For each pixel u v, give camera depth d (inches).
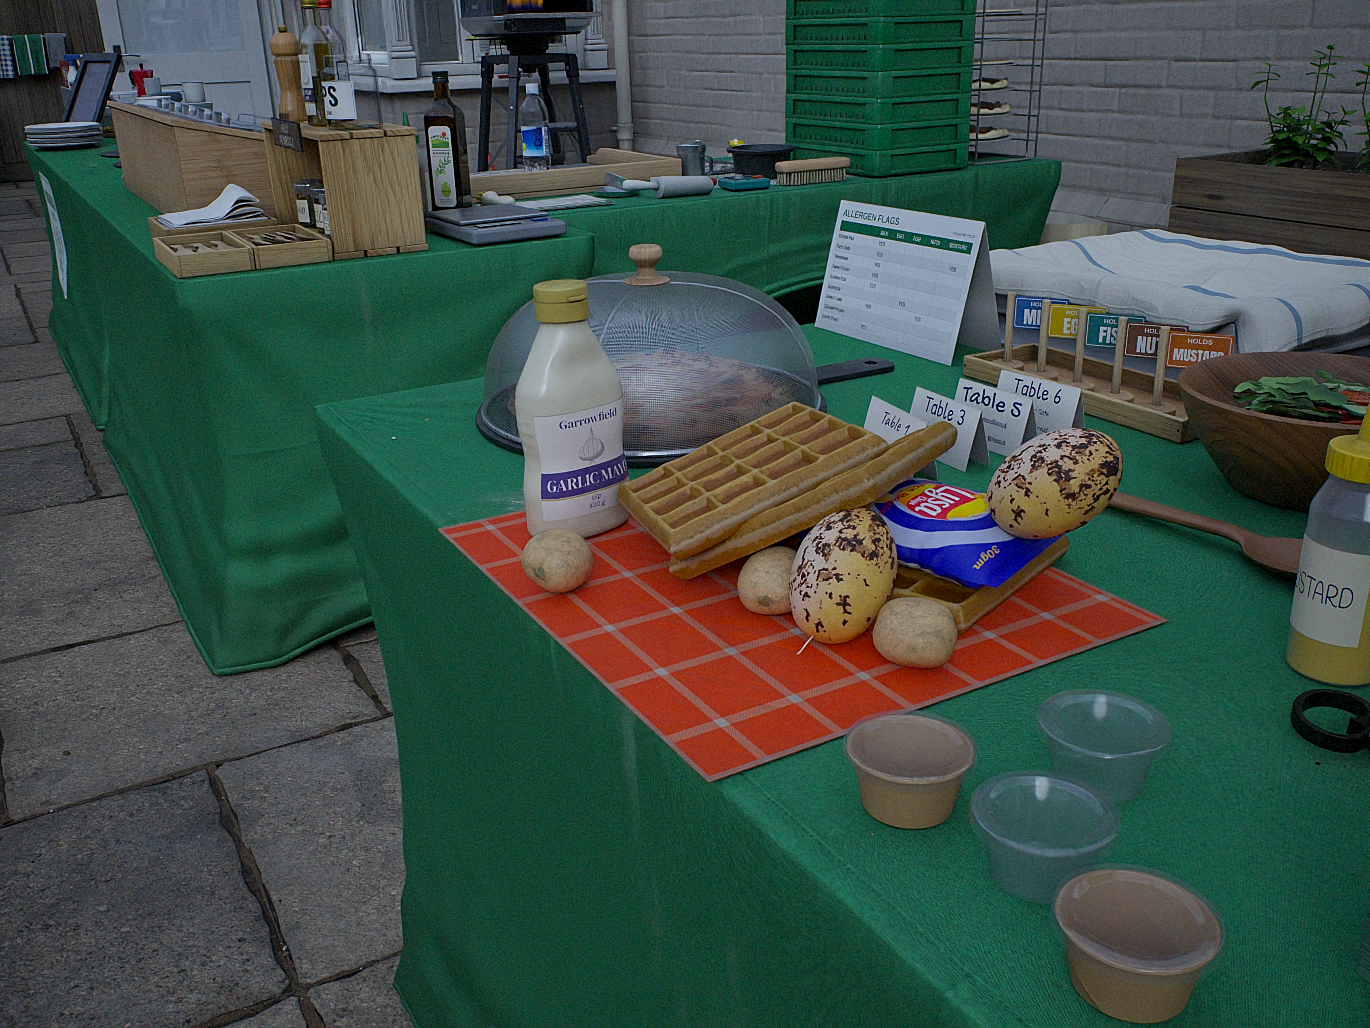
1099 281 57.02
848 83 120.47
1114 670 29.31
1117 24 141.18
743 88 208.71
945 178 122.33
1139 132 141.59
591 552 34.00
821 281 119.45
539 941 40.43
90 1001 60.98
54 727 85.51
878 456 32.59
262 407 85.21
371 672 91.58
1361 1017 19.08
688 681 29.22
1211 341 44.79
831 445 33.83
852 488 30.14
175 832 73.80
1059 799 24.57
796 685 28.90
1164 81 137.47
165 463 103.71
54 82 418.14
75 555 113.92
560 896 37.16
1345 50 119.23
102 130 198.52
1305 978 19.87
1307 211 105.56
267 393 85.06
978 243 53.85
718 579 34.52
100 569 110.75
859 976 22.05
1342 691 26.80
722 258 112.83
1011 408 43.46
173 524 102.16
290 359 84.65
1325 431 35.13
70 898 68.37
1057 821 23.91
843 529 29.88
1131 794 24.66
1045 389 44.92
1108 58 143.27
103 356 147.67
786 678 29.22
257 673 91.91
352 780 78.38
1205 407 37.79
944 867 22.71
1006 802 24.53
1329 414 37.31
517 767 37.88
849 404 50.09
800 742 26.62
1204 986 19.77
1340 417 37.19
